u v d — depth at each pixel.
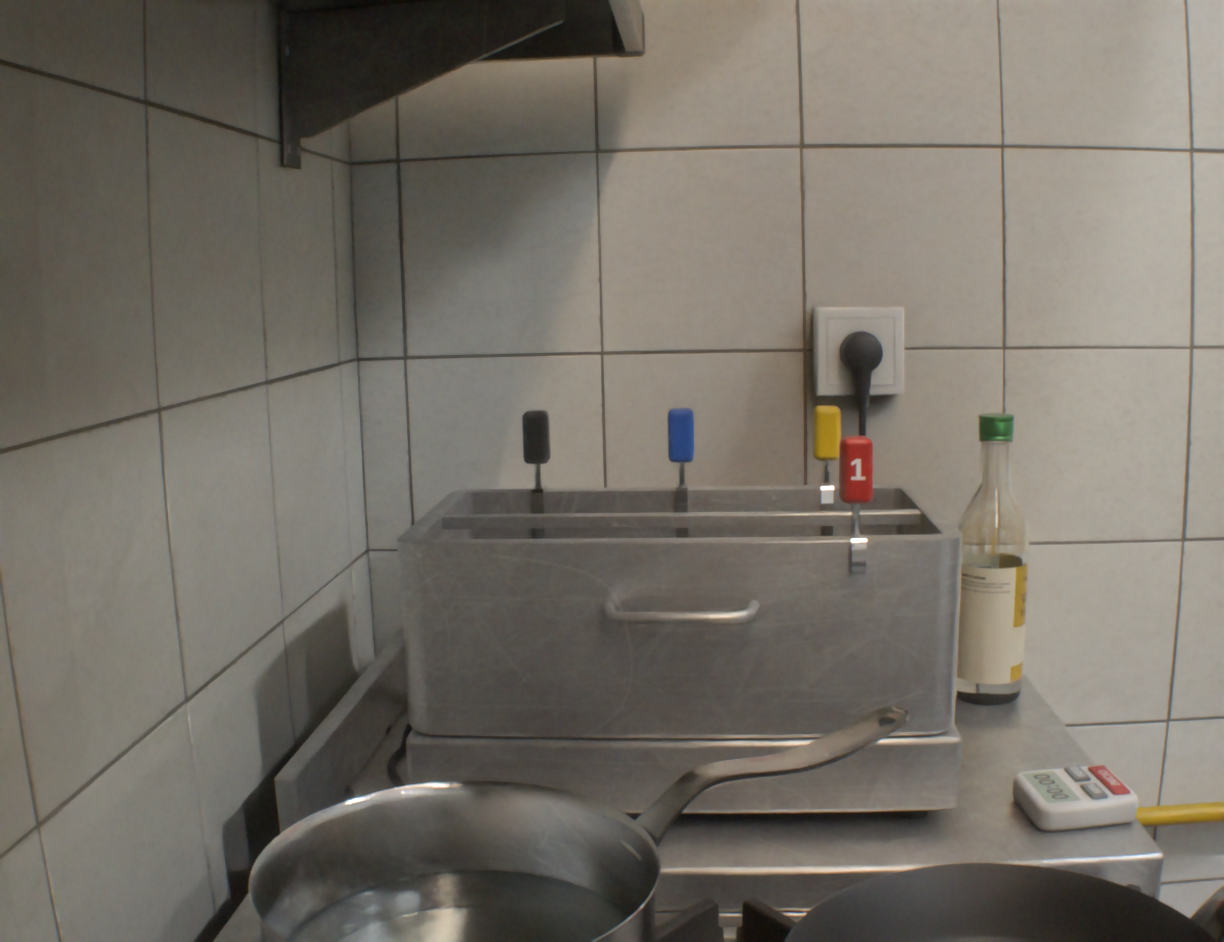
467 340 1.185
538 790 0.660
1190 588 1.154
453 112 1.153
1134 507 1.148
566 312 1.172
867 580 0.793
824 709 0.809
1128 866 0.745
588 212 1.156
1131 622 1.165
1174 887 1.203
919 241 1.130
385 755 0.982
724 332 1.161
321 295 1.083
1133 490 1.146
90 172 0.648
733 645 0.808
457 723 0.835
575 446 1.191
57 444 0.616
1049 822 0.787
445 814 0.666
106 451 0.673
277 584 0.959
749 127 1.129
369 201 1.173
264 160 0.930
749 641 0.806
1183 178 1.095
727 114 1.129
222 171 0.845
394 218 1.174
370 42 0.959
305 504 1.033
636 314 1.166
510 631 0.821
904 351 1.148
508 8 0.945
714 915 0.729
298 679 1.002
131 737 0.690
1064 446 1.146
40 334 0.598
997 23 1.092
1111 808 0.786
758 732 0.815
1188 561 1.150
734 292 1.154
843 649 0.801
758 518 0.896
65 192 0.620
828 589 0.796
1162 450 1.137
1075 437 1.143
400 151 1.164
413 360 1.193
